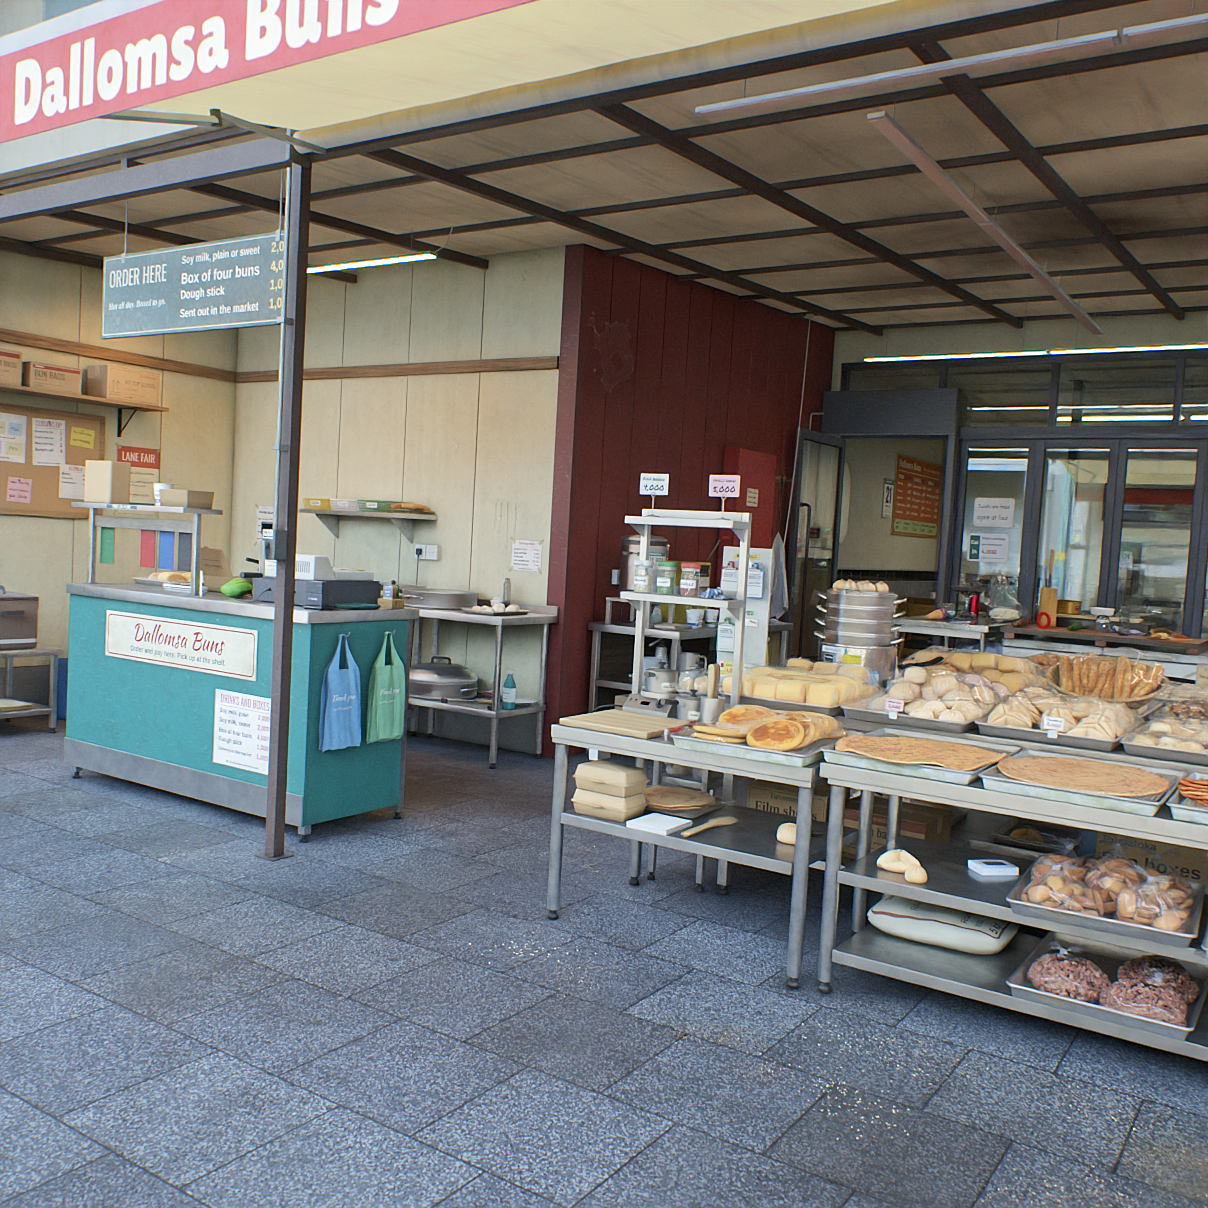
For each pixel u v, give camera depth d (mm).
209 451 7615
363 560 7121
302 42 2090
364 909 3667
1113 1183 2286
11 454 6489
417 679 6254
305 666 4332
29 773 5277
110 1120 2310
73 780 5189
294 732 4372
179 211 5653
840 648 4359
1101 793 2779
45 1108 2342
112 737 5023
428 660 6833
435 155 4569
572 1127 2385
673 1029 2893
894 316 8439
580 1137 2347
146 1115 2337
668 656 7201
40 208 4911
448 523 6728
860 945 3214
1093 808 2773
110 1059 2568
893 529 12083
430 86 3339
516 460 6441
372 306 7041
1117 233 5617
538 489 6359
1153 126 3991
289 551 4110
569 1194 2141
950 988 2986
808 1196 2179
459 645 6697
